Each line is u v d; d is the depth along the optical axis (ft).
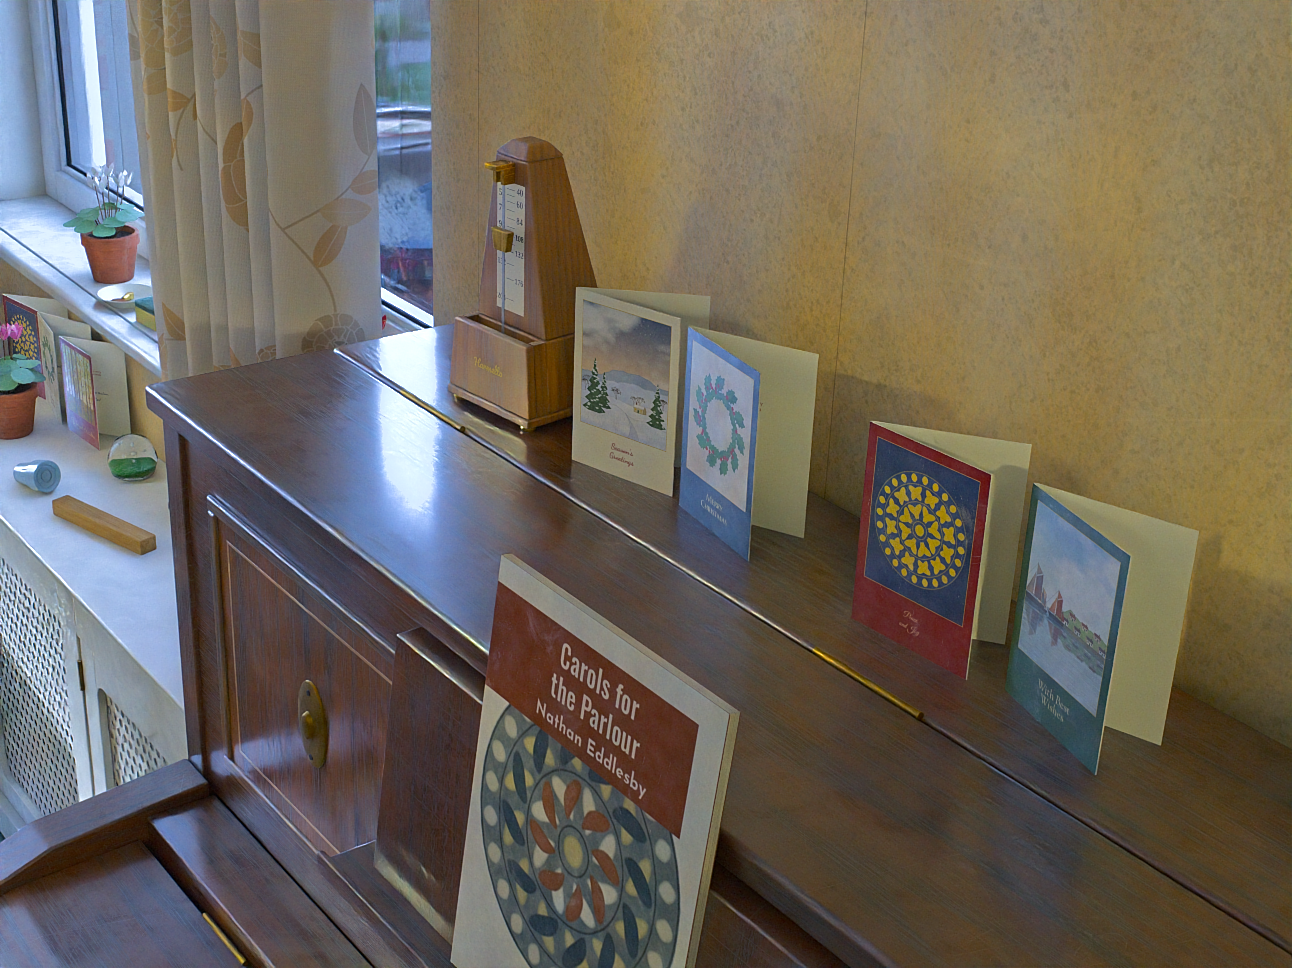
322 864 4.511
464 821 4.149
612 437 4.887
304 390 5.388
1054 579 3.745
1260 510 3.854
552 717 3.778
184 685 5.800
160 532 8.226
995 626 4.151
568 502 4.758
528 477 4.890
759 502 4.646
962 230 4.361
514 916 3.969
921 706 3.904
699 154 5.095
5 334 8.894
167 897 5.473
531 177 4.986
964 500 3.887
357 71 5.942
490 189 6.008
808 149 4.732
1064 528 3.689
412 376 5.520
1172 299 3.916
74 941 5.298
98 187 9.182
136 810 5.694
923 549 4.015
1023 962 3.152
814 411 4.942
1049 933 3.226
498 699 3.933
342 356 5.683
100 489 8.608
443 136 6.172
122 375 9.027
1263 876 3.401
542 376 5.130
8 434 9.065
